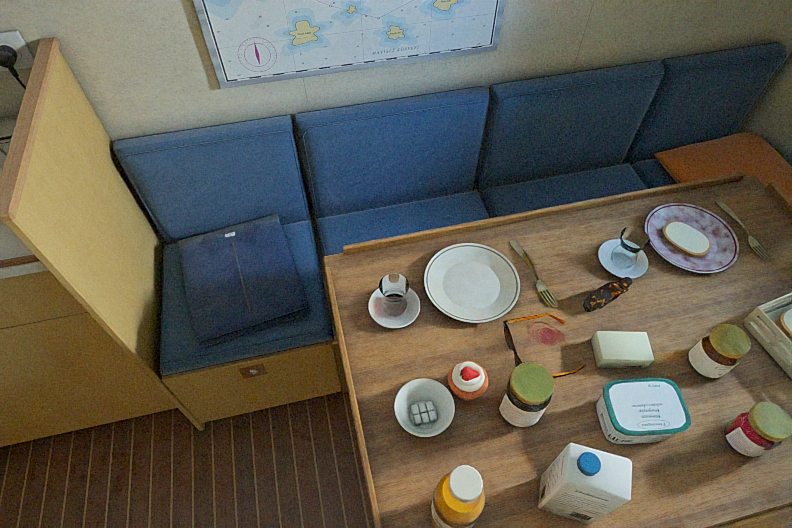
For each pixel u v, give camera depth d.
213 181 1.453
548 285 1.162
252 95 1.366
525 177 1.761
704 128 1.776
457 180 1.691
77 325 1.214
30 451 1.669
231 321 1.353
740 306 1.131
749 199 1.318
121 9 1.127
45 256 0.938
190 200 1.489
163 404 1.628
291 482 1.616
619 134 1.701
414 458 0.941
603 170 1.766
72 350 1.288
